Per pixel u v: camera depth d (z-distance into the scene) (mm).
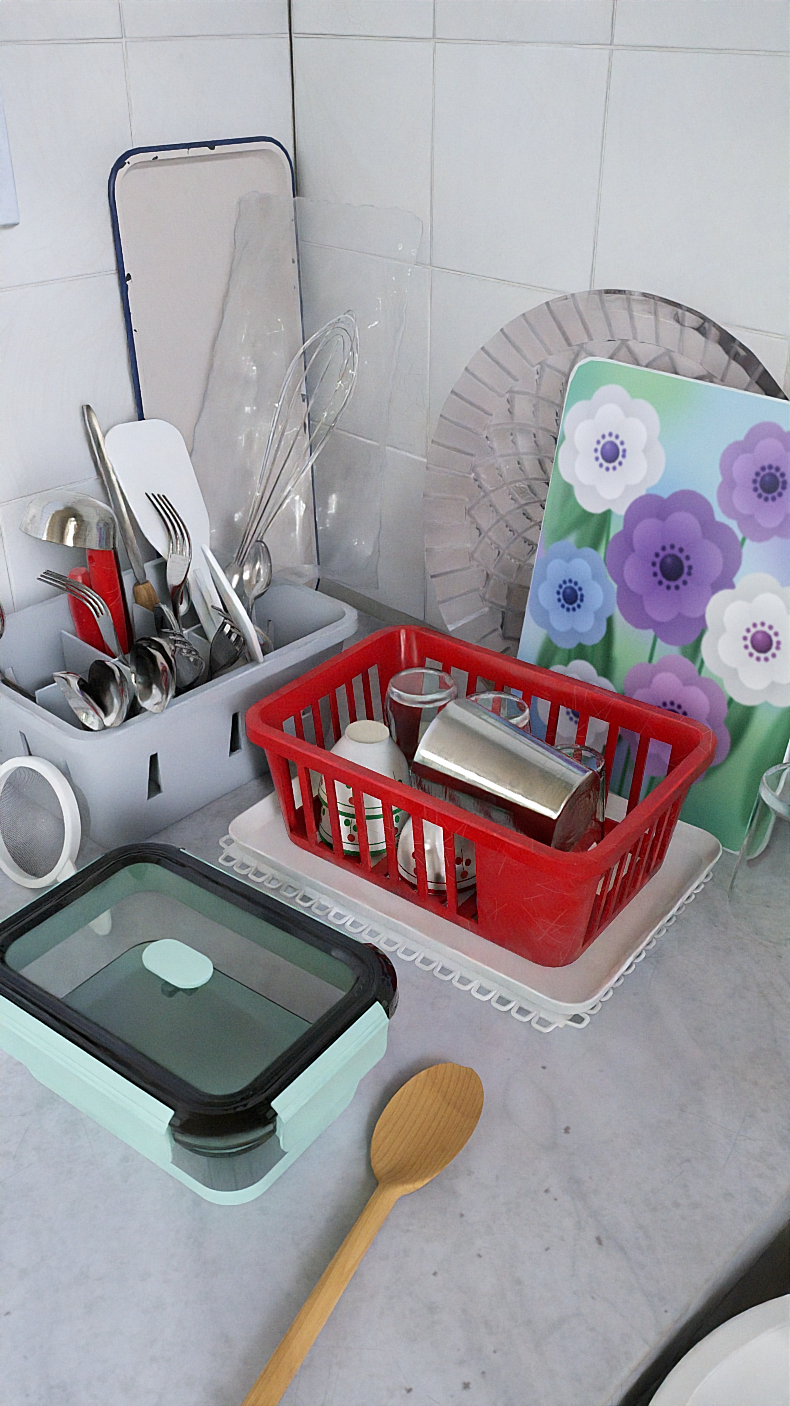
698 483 775
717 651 789
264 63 933
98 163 867
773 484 740
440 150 875
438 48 844
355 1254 541
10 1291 539
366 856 758
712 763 807
